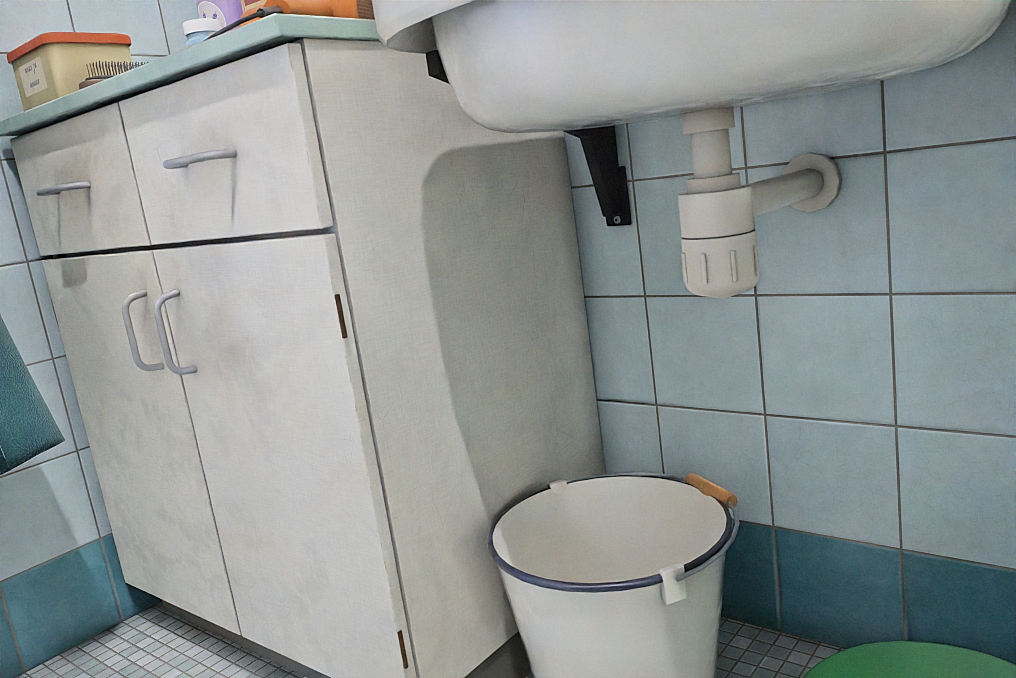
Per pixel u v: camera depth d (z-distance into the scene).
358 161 0.793
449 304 0.899
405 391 0.850
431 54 0.772
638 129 0.998
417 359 0.863
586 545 1.030
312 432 0.857
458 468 0.917
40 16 1.203
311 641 0.969
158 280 0.985
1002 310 0.800
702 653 0.838
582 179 1.066
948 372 0.845
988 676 0.806
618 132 1.016
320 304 0.794
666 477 1.001
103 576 1.295
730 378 1.004
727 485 1.044
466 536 0.930
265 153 0.788
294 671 1.115
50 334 1.225
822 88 0.590
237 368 0.919
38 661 1.223
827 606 0.999
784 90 0.562
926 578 0.913
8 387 0.991
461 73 0.662
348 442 0.822
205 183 0.866
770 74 0.517
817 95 0.858
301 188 0.767
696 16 0.507
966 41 0.529
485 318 0.947
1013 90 0.750
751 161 0.920
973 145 0.780
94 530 1.282
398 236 0.837
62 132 1.042
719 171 0.674
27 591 1.209
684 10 0.510
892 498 0.915
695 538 0.964
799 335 0.935
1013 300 0.792
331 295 0.779
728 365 1.001
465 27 0.629
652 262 1.032
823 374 0.929
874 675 0.846
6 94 1.171
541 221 1.027
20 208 1.189
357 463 0.821
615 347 1.100
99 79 0.999
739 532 1.051
